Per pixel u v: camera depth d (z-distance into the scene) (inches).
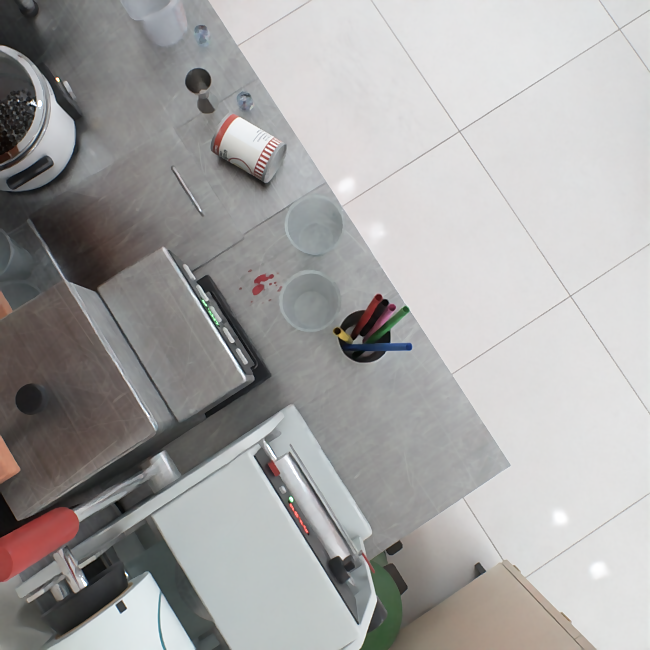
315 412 43.47
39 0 45.94
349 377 43.66
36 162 40.85
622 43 80.44
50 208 44.39
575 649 49.38
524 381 76.94
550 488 75.88
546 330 77.44
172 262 32.23
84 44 45.66
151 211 44.36
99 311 30.35
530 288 77.87
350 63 80.27
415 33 80.59
